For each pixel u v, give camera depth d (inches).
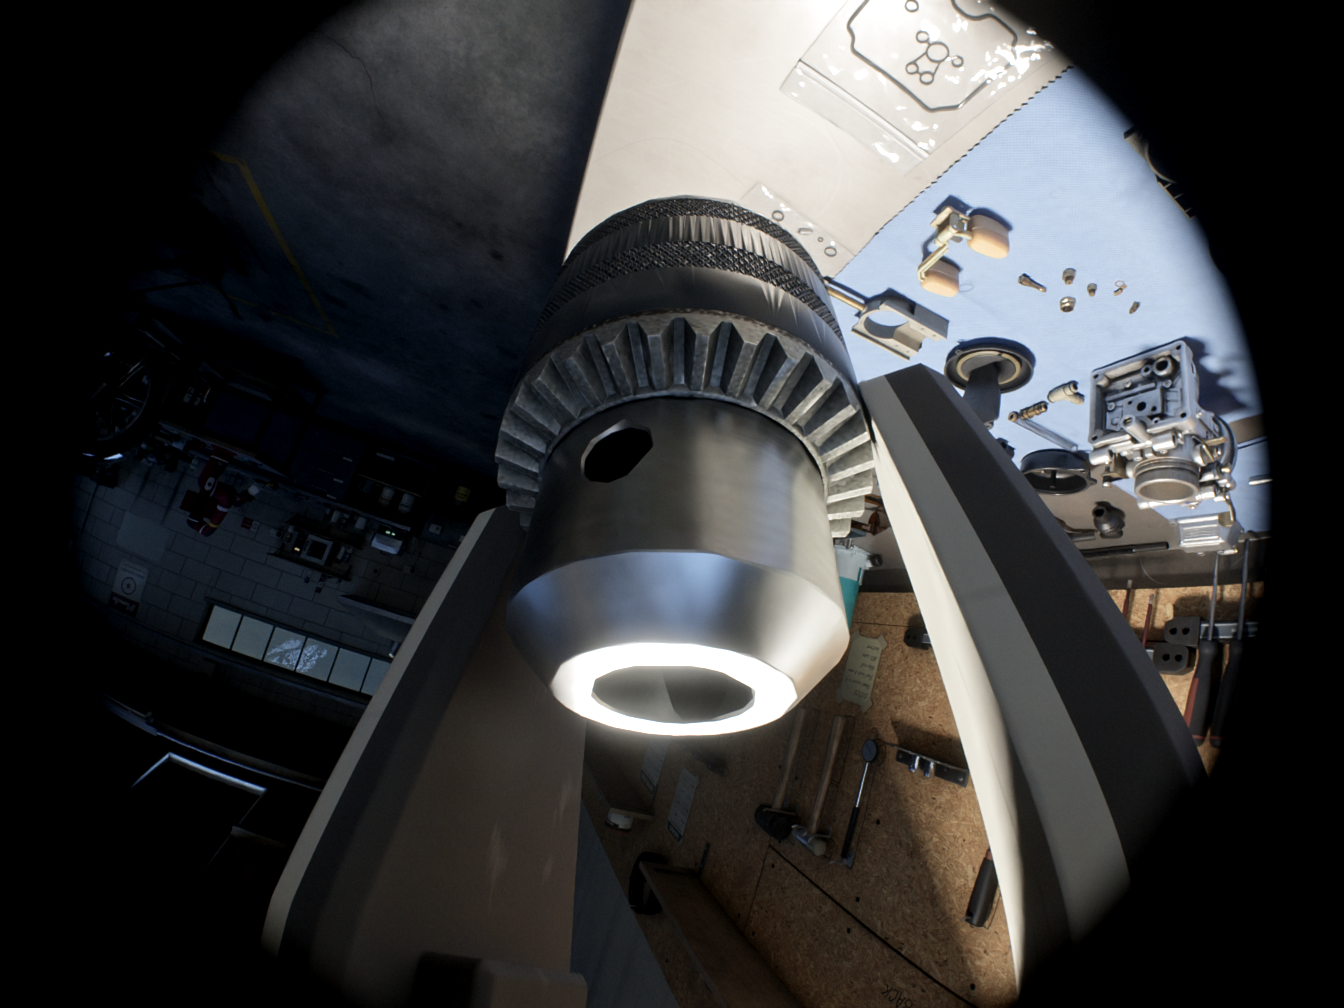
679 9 9.30
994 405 15.70
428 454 233.92
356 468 223.20
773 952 40.88
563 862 2.14
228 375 101.88
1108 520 22.99
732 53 9.95
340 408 199.14
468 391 139.68
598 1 38.29
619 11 38.84
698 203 2.42
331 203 74.31
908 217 12.60
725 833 54.88
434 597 2.34
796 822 45.22
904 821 34.76
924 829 32.98
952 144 10.37
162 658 204.43
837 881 38.04
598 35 41.43
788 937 40.11
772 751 52.73
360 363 142.10
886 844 35.34
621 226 2.40
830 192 12.68
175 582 210.99
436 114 54.00
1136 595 25.70
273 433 213.27
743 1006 33.90
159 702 170.13
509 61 45.78
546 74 46.46
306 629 226.99
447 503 254.54
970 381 16.94
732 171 12.96
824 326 2.08
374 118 56.08
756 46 9.67
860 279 15.26
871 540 40.38
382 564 241.57
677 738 71.67
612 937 73.47
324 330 125.51
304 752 196.43
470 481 259.31
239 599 219.39
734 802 55.60
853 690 44.87
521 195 64.01
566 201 63.14
